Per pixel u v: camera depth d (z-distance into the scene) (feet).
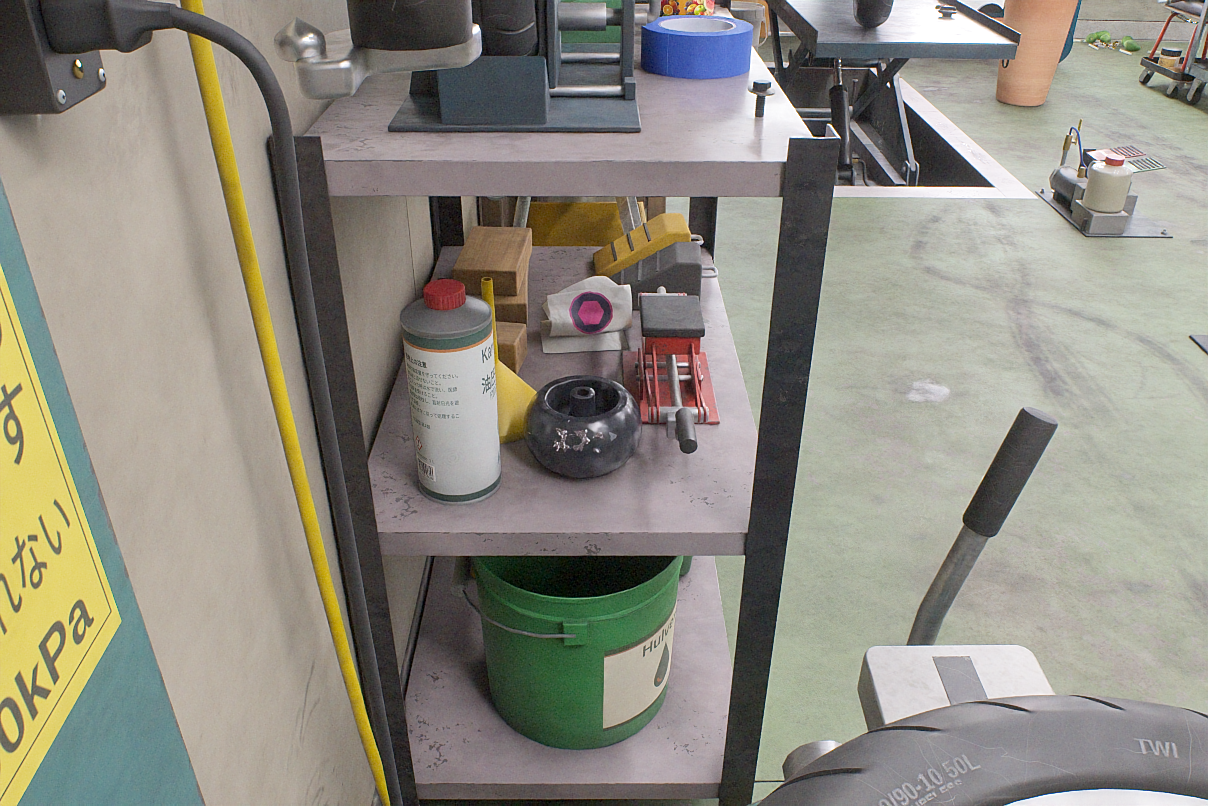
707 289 4.721
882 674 1.799
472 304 3.034
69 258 1.541
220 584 2.176
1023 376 7.138
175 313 1.940
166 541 1.899
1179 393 6.943
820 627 4.932
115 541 0.733
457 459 3.153
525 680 3.763
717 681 4.235
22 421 0.604
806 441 6.385
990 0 21.726
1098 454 6.273
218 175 2.160
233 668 2.252
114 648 0.725
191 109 2.011
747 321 7.873
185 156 1.983
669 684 4.220
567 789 3.802
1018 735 1.321
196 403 2.045
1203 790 1.267
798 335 2.752
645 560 4.248
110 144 1.671
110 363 1.676
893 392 6.929
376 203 3.738
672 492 3.320
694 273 4.399
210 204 2.116
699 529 3.151
